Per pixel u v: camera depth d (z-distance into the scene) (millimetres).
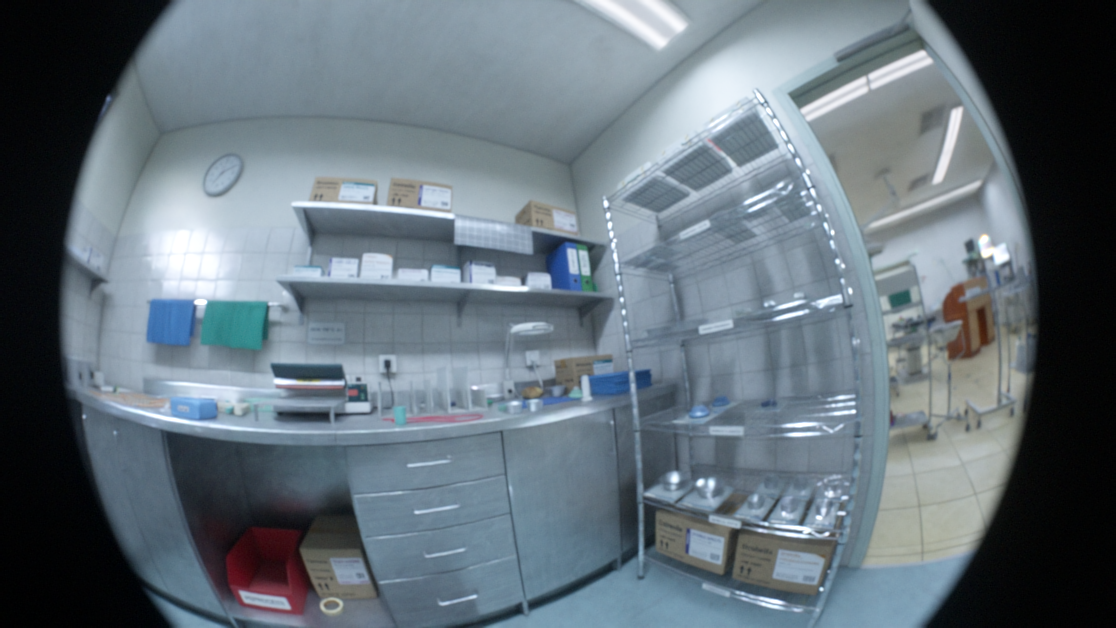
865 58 351
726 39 920
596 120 1760
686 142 851
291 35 602
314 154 1208
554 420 973
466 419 889
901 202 2435
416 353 1365
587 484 1010
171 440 299
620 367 1744
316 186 1011
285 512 786
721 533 713
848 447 610
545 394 1647
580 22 1001
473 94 1438
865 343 612
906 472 616
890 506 513
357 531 802
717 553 700
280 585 461
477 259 1652
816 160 718
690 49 1104
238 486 646
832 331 734
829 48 474
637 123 1584
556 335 1821
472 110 1568
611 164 1819
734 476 1028
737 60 912
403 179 1254
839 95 1173
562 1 872
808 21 487
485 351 1561
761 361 997
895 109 928
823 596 281
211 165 767
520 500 865
